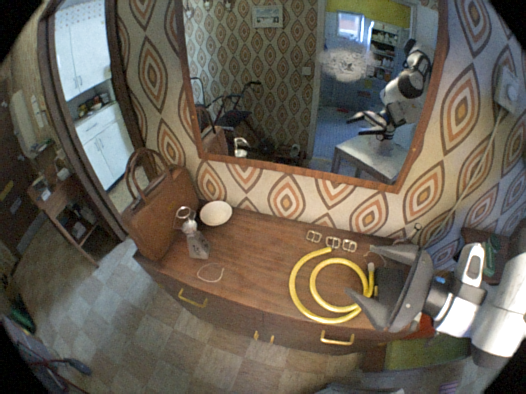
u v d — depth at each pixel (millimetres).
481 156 331
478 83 232
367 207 569
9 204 1008
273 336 743
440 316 173
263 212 717
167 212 546
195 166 664
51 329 782
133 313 1134
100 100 1828
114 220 1471
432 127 356
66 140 899
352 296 254
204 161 637
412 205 511
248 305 483
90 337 897
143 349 950
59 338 761
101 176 1874
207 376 882
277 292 509
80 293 1149
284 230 660
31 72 523
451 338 563
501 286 97
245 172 619
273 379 885
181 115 541
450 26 187
